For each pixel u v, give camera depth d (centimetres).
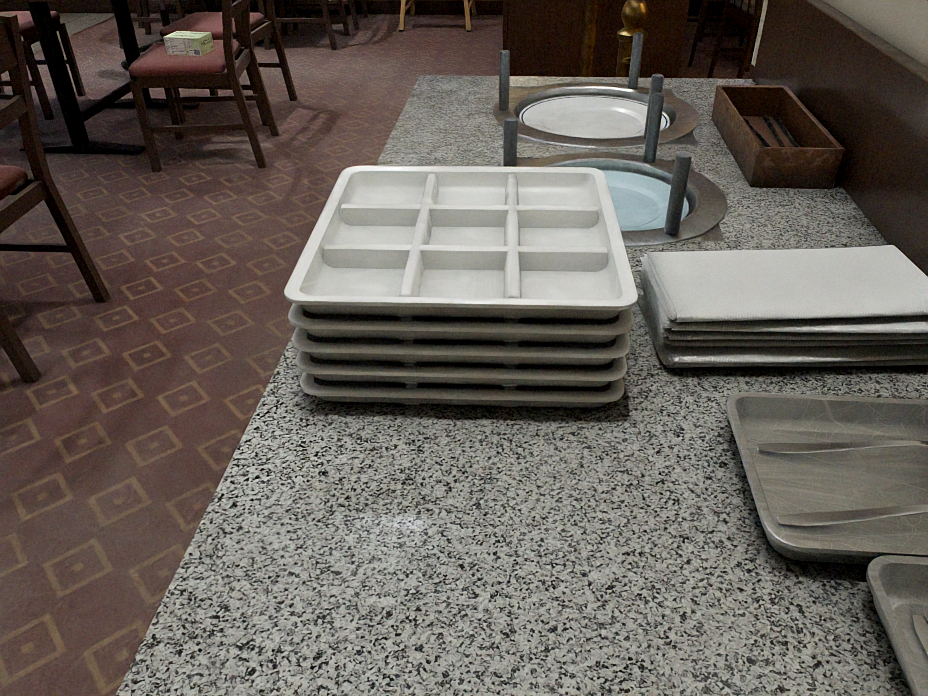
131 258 258.2
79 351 212.5
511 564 45.0
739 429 50.9
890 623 38.5
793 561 44.9
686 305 58.2
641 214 88.6
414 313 52.2
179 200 298.0
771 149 87.6
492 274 57.3
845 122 89.6
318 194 300.9
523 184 69.9
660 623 41.5
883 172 79.5
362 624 41.8
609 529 47.1
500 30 535.2
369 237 62.7
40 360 209.2
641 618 41.8
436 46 499.2
